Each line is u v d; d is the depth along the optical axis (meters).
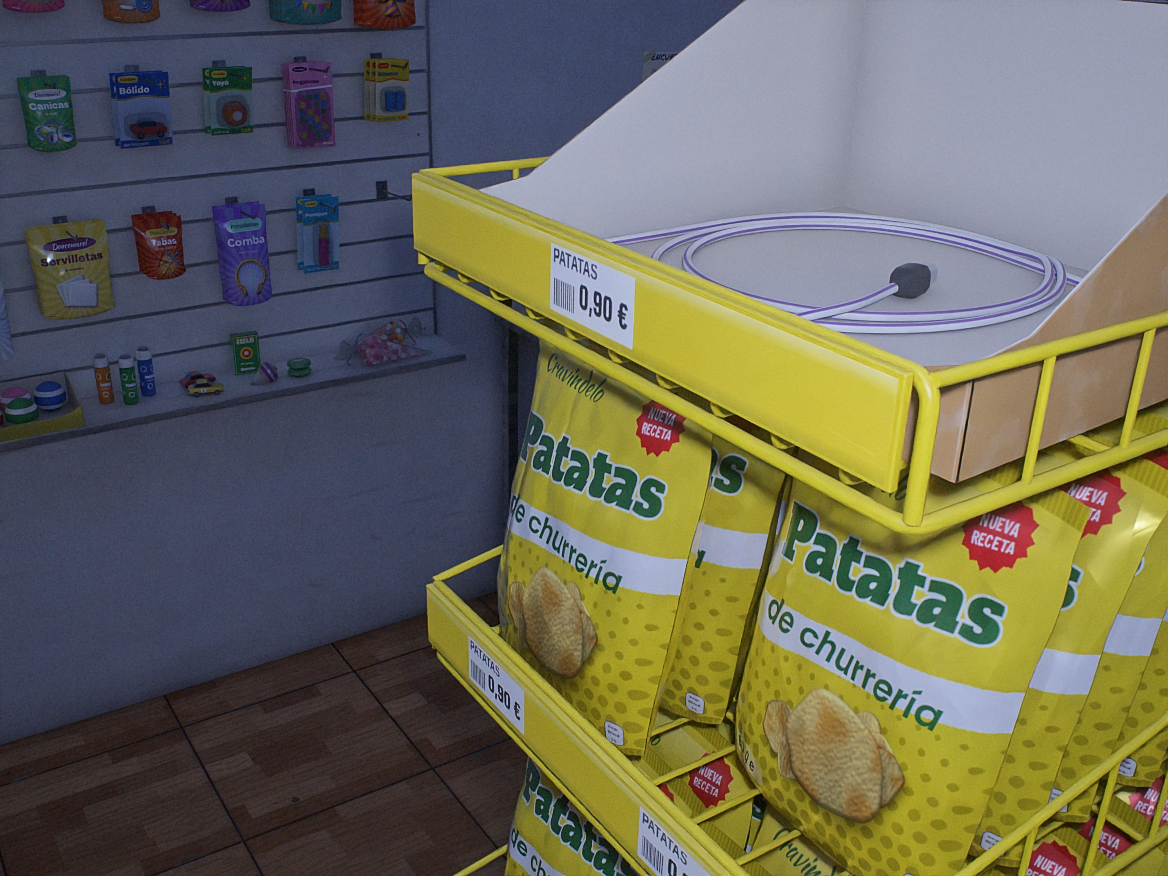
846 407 0.351
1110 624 0.479
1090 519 0.479
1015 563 0.447
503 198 0.578
